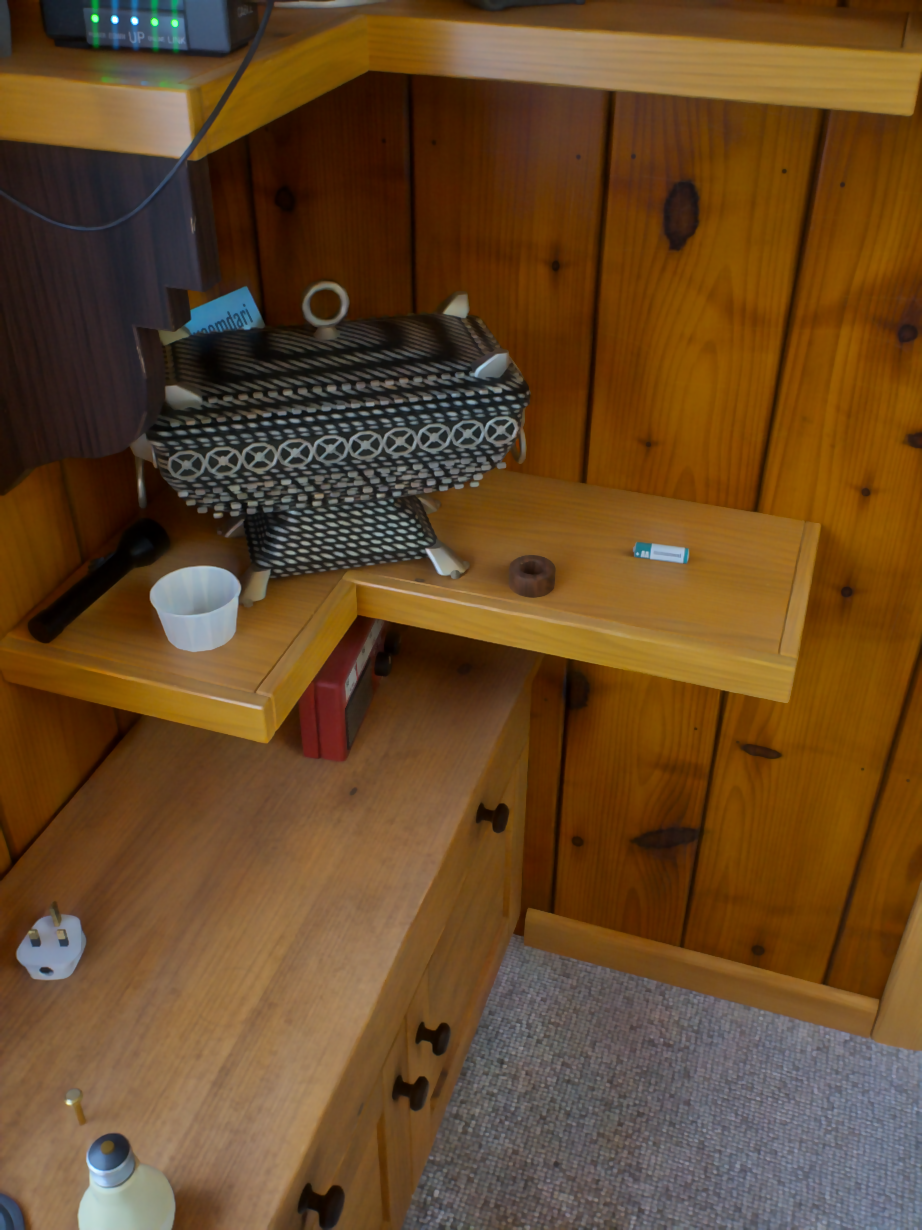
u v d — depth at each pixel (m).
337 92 1.067
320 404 0.927
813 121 0.958
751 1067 1.481
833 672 1.244
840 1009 1.503
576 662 1.344
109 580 1.024
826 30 0.828
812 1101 1.445
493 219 1.088
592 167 1.034
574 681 1.361
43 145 0.728
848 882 1.400
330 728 1.135
